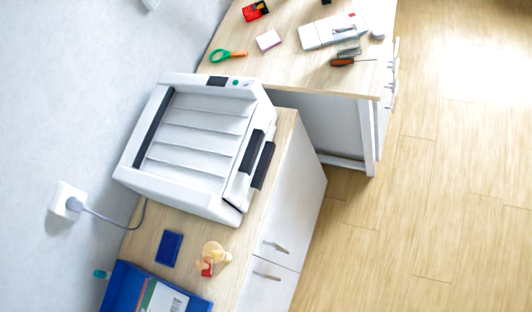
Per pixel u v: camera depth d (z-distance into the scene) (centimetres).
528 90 142.1
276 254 107.2
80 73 78.5
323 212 155.9
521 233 118.4
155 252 96.2
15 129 64.0
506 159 134.1
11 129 63.0
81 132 82.4
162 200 91.3
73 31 73.4
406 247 135.9
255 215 90.8
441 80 162.9
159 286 90.0
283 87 103.7
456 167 142.1
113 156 94.5
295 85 101.3
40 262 73.9
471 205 132.6
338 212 153.4
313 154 125.3
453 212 134.5
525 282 109.1
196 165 84.9
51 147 74.3
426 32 178.6
